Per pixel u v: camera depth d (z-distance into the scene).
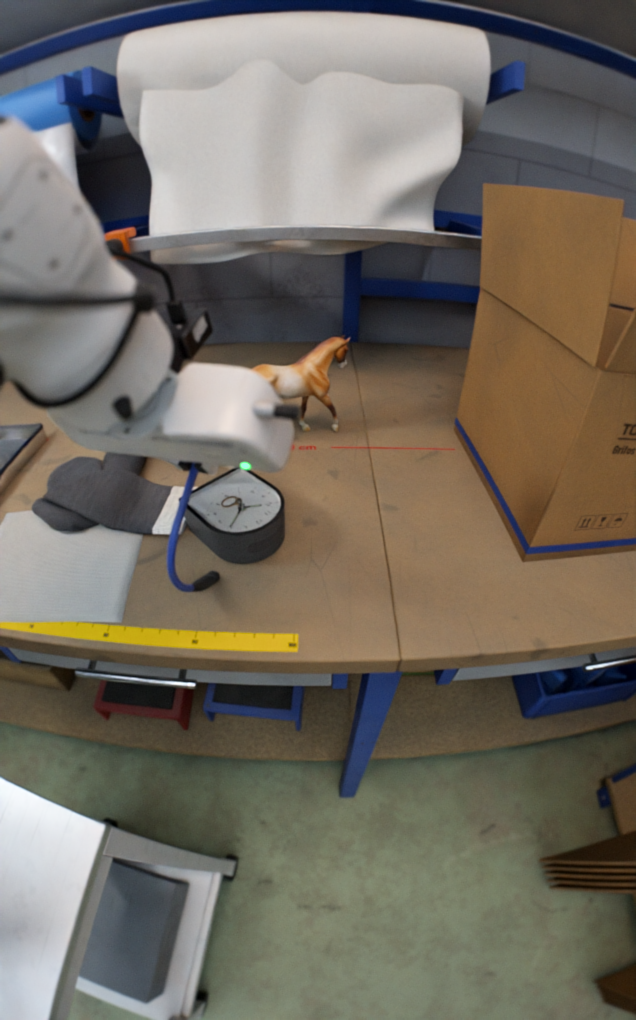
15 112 0.450
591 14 0.376
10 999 0.152
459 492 0.581
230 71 0.442
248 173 0.553
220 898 0.780
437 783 1.028
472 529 0.526
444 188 0.819
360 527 0.527
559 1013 0.480
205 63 0.427
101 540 0.501
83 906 0.247
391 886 0.814
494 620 0.422
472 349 0.598
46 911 0.230
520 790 0.988
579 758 1.037
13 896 0.231
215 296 1.000
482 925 0.710
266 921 0.742
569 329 0.347
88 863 0.275
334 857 0.879
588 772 0.998
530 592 0.448
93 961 0.443
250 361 0.925
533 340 0.425
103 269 0.171
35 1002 0.158
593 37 0.461
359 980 0.623
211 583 0.441
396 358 0.948
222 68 0.437
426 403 0.780
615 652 0.546
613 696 0.897
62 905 0.238
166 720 0.933
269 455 0.280
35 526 0.516
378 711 0.555
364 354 0.962
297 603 0.440
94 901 0.267
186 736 0.906
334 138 0.520
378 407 0.762
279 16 0.401
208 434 0.252
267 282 0.981
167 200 0.585
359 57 0.430
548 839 0.866
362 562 0.484
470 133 0.543
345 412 0.746
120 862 0.650
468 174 0.791
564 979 0.551
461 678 0.558
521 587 0.454
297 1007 0.567
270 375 0.580
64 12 0.389
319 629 0.416
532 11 0.435
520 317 0.446
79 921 0.235
